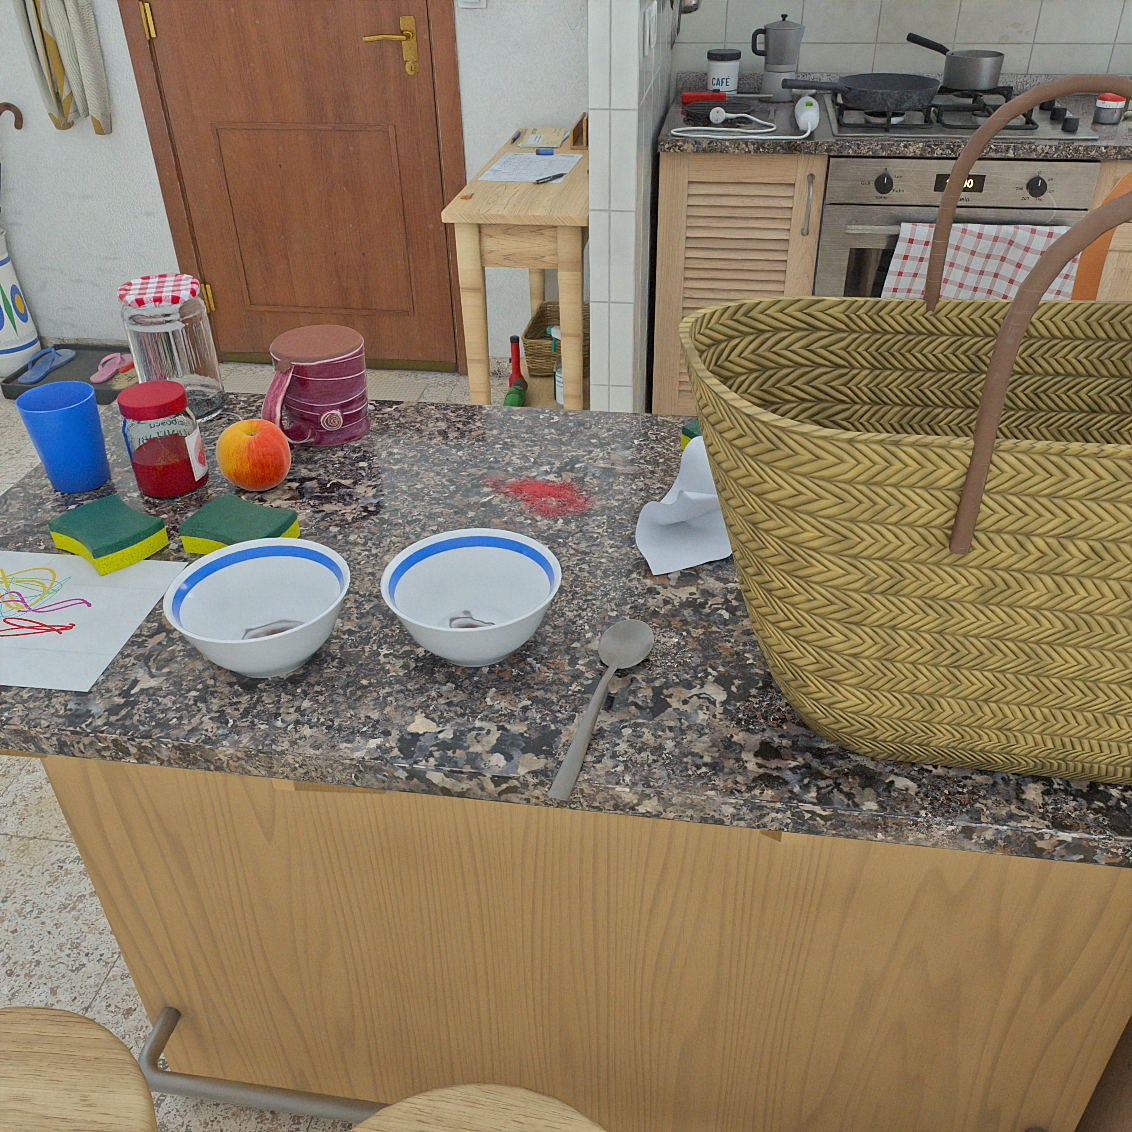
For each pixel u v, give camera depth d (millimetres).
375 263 3380
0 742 778
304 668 813
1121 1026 1083
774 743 734
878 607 619
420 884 1132
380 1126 785
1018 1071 1153
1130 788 693
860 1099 1230
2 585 914
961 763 702
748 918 1079
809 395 767
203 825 1133
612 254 2285
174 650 835
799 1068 1214
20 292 3540
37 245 3532
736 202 2533
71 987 1621
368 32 2993
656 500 1017
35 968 1650
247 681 801
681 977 1152
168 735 752
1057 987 1064
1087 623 597
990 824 671
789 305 740
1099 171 2368
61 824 1900
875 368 752
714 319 723
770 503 600
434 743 741
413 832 1085
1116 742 656
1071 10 2700
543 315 3228
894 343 742
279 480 1041
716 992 1157
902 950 1069
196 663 820
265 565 856
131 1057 838
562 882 1093
